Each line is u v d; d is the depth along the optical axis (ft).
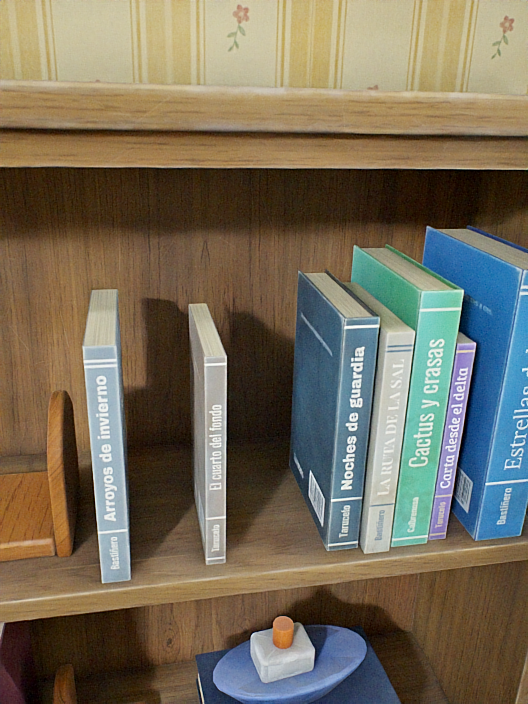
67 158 1.249
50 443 1.686
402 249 2.244
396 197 2.170
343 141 1.339
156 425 2.310
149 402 2.272
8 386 2.152
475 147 1.399
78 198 1.976
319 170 2.087
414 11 2.034
